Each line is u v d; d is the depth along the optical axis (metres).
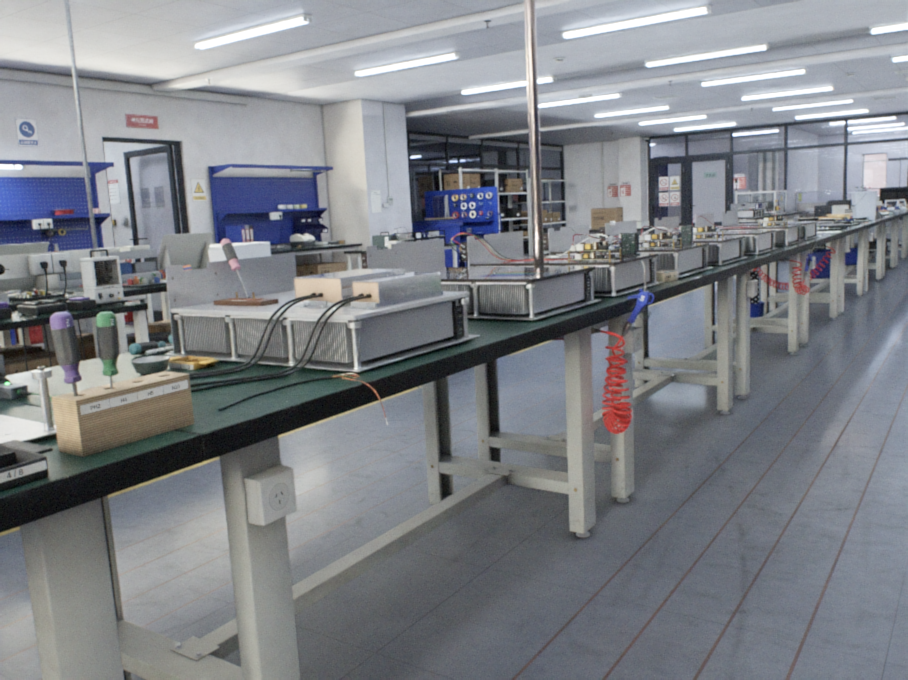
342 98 10.325
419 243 2.859
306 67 8.111
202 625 2.263
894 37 8.080
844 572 2.375
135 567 2.675
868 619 2.105
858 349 5.751
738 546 2.595
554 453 3.139
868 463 3.321
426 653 2.059
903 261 12.703
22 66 7.298
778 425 3.946
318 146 10.783
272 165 9.586
